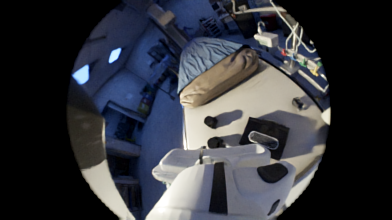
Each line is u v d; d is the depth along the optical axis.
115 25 0.809
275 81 0.198
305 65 0.090
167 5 1.618
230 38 2.165
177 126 1.748
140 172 2.031
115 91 2.670
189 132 0.353
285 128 0.122
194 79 0.384
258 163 0.075
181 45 1.845
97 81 1.595
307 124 0.096
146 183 1.564
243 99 0.259
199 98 0.325
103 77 1.904
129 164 3.289
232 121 0.253
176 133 1.664
